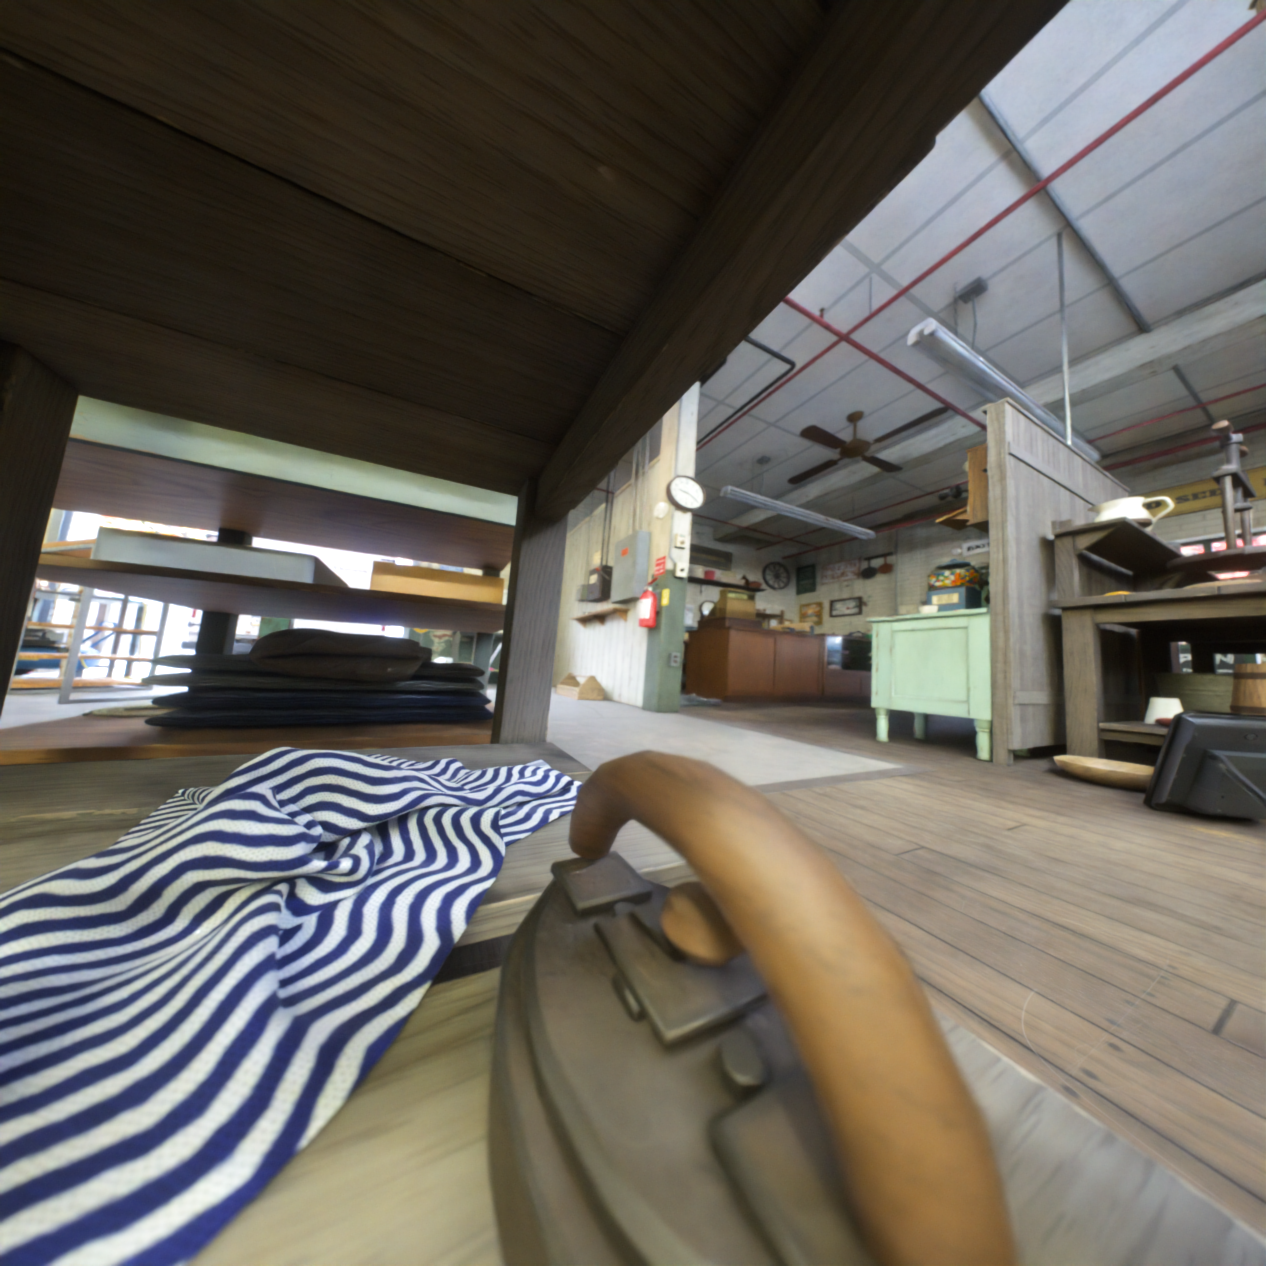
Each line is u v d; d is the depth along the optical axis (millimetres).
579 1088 75
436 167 214
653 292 279
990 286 2161
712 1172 63
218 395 417
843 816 757
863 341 2554
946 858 599
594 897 127
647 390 294
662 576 2442
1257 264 1986
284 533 1092
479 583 828
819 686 3842
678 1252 55
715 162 206
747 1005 87
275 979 119
